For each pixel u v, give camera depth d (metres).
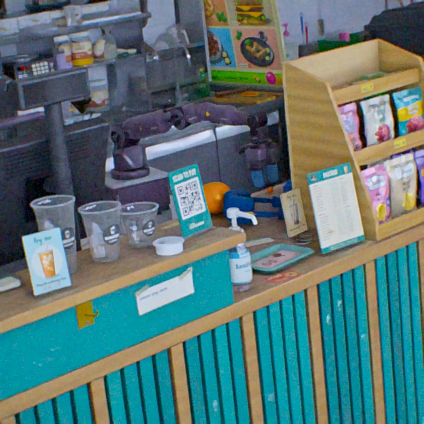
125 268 2.428
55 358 2.346
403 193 3.151
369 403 3.071
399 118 3.219
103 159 2.847
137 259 2.482
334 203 2.970
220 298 2.643
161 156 5.392
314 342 2.887
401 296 3.108
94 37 6.025
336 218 2.973
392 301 3.081
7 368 2.269
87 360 2.403
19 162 2.661
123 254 2.528
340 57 3.259
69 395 2.403
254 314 2.737
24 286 2.380
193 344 2.604
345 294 2.945
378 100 3.181
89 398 2.440
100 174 2.862
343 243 2.985
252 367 2.746
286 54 6.464
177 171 2.578
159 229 2.694
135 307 2.473
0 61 5.282
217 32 6.208
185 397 2.608
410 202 3.179
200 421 2.651
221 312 2.646
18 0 5.683
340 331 2.949
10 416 2.291
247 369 2.739
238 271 2.727
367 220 3.028
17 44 5.681
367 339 3.029
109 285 2.354
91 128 2.774
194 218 2.608
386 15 5.725
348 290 2.951
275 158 3.310
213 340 2.660
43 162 2.713
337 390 2.990
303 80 3.070
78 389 2.397
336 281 2.913
